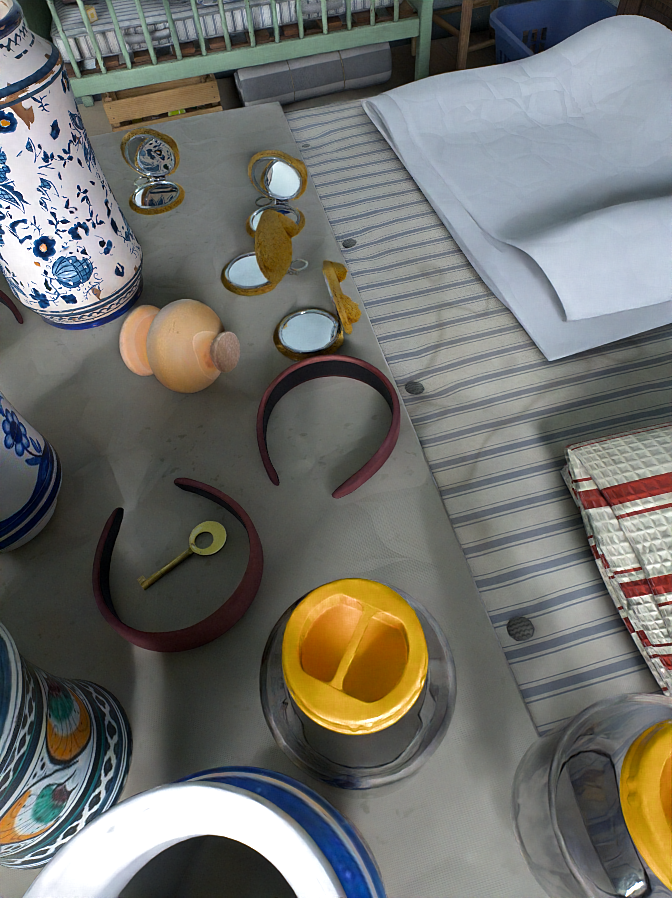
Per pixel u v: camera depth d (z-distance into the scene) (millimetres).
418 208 779
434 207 765
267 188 773
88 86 1743
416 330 647
